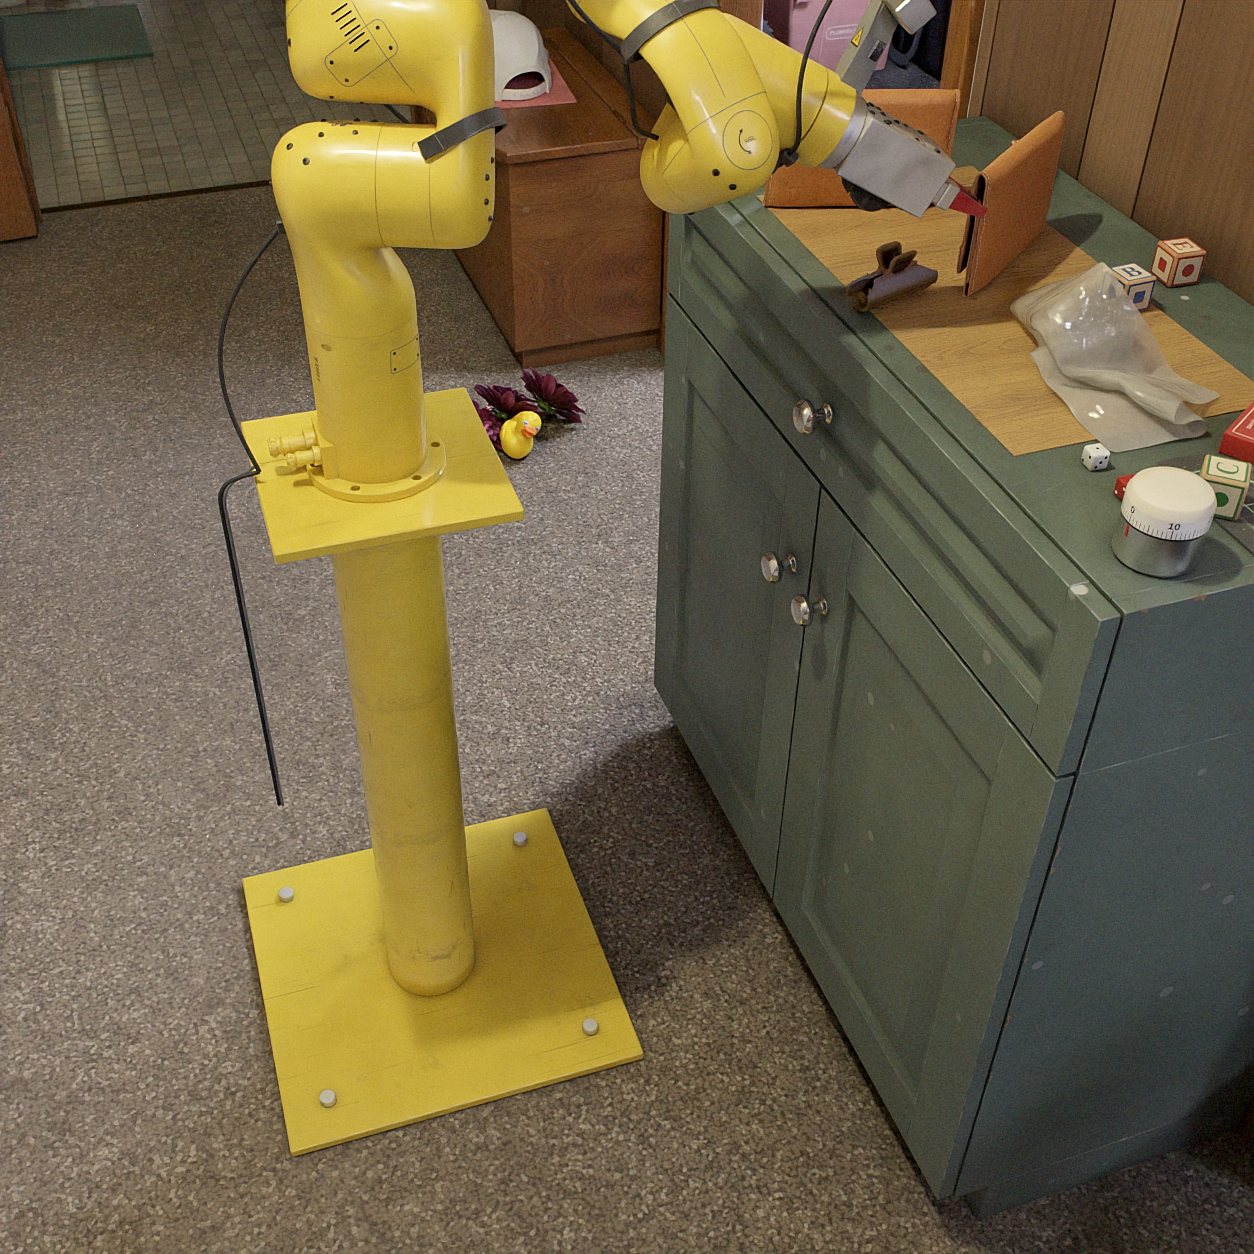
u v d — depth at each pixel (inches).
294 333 120.02
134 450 106.75
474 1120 66.19
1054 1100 58.33
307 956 72.29
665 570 77.63
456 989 70.93
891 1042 62.50
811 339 54.91
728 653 71.06
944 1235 62.38
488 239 115.18
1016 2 64.94
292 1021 69.43
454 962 69.74
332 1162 64.54
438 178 45.13
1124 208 60.90
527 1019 69.69
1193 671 43.83
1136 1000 55.48
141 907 75.09
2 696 86.84
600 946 72.99
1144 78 58.12
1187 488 41.43
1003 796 48.26
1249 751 47.56
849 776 60.16
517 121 108.58
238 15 179.03
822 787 63.36
